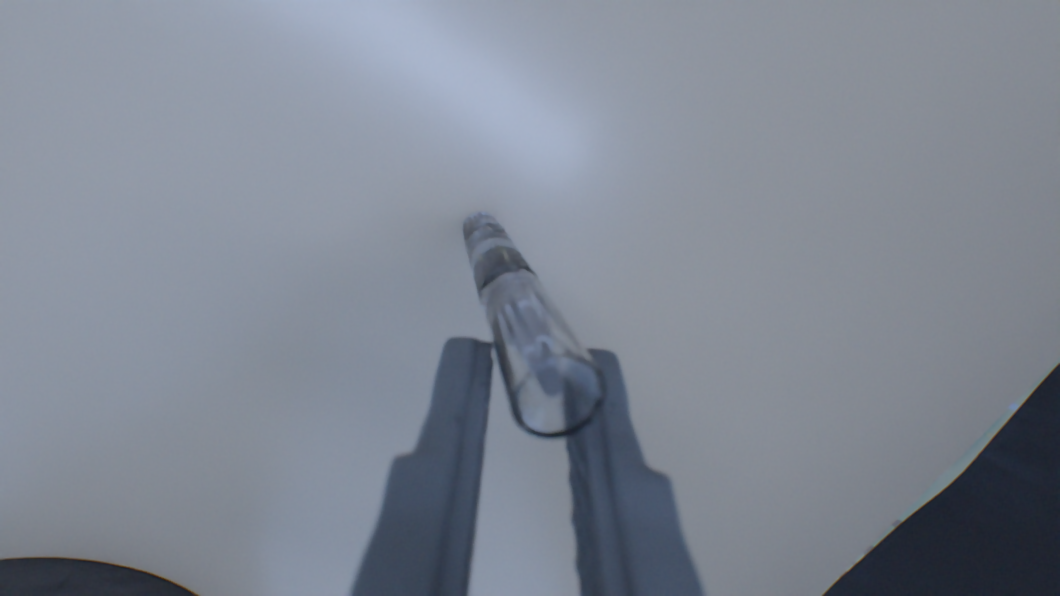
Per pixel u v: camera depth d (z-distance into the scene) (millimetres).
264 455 216
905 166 232
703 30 184
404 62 165
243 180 168
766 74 197
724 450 287
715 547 327
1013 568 311
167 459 206
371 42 160
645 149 198
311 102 163
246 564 239
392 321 203
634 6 174
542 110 182
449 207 189
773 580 362
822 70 202
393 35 161
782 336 260
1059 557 299
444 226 192
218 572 237
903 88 214
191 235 172
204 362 192
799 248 238
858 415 303
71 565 211
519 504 266
